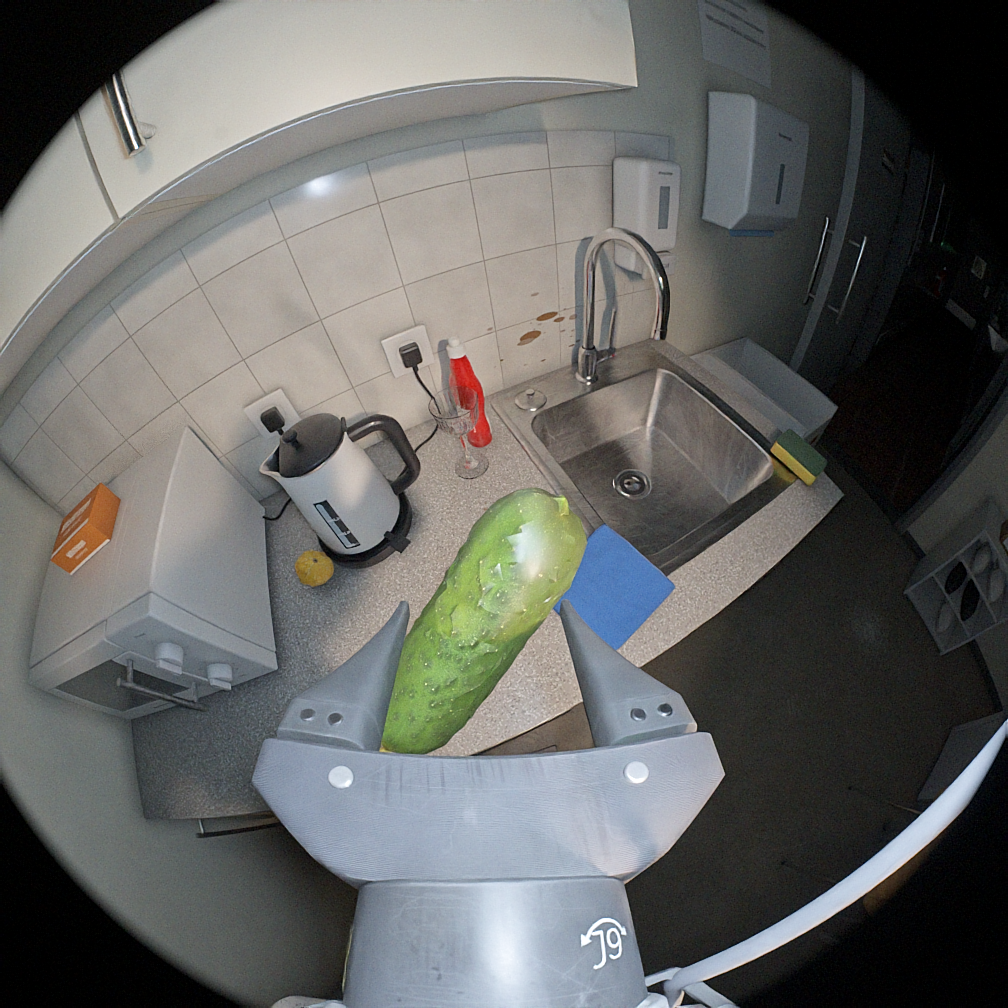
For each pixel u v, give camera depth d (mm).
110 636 257
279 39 71
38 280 86
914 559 1078
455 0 83
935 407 1605
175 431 505
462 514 614
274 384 554
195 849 352
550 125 394
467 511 616
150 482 401
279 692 464
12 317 82
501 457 676
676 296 785
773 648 1103
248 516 594
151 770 364
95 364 337
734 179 468
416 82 134
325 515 483
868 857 395
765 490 543
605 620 462
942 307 3002
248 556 539
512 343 713
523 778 63
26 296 84
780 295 933
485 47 121
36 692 224
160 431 487
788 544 479
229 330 447
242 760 395
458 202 458
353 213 410
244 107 101
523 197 485
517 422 722
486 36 114
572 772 64
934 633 807
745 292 862
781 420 818
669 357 797
